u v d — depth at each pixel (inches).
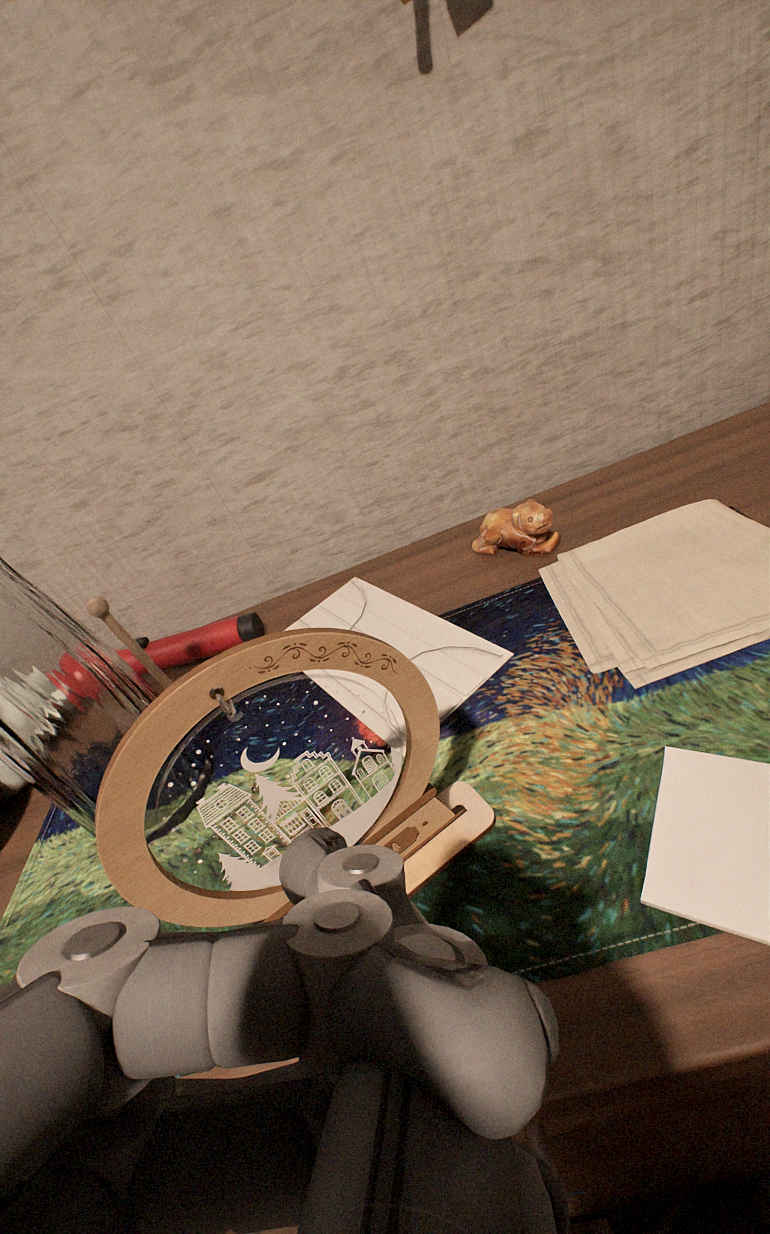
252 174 12.02
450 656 12.84
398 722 11.83
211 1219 2.21
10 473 15.36
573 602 12.62
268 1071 2.64
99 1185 2.15
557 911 7.99
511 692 11.41
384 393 15.18
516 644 12.41
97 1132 2.30
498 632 12.93
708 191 13.16
